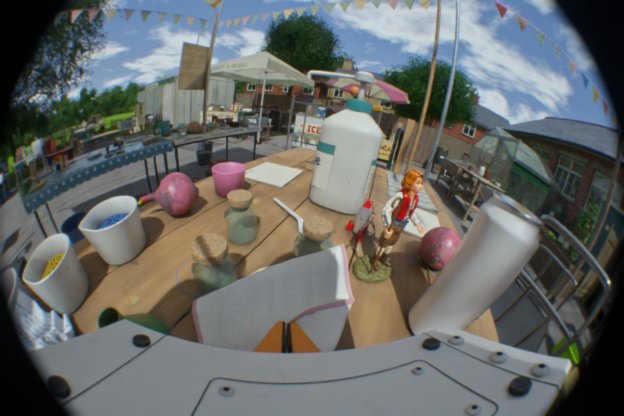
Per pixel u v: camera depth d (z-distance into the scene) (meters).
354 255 0.270
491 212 0.097
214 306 0.130
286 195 0.407
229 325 0.127
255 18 1.485
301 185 0.469
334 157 0.328
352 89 0.459
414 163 6.034
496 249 0.089
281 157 0.676
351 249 0.281
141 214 0.252
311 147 4.081
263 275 0.162
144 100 6.079
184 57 1.598
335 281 0.176
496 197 0.097
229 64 3.798
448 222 0.427
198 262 0.136
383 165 4.681
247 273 0.209
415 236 0.340
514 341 0.433
